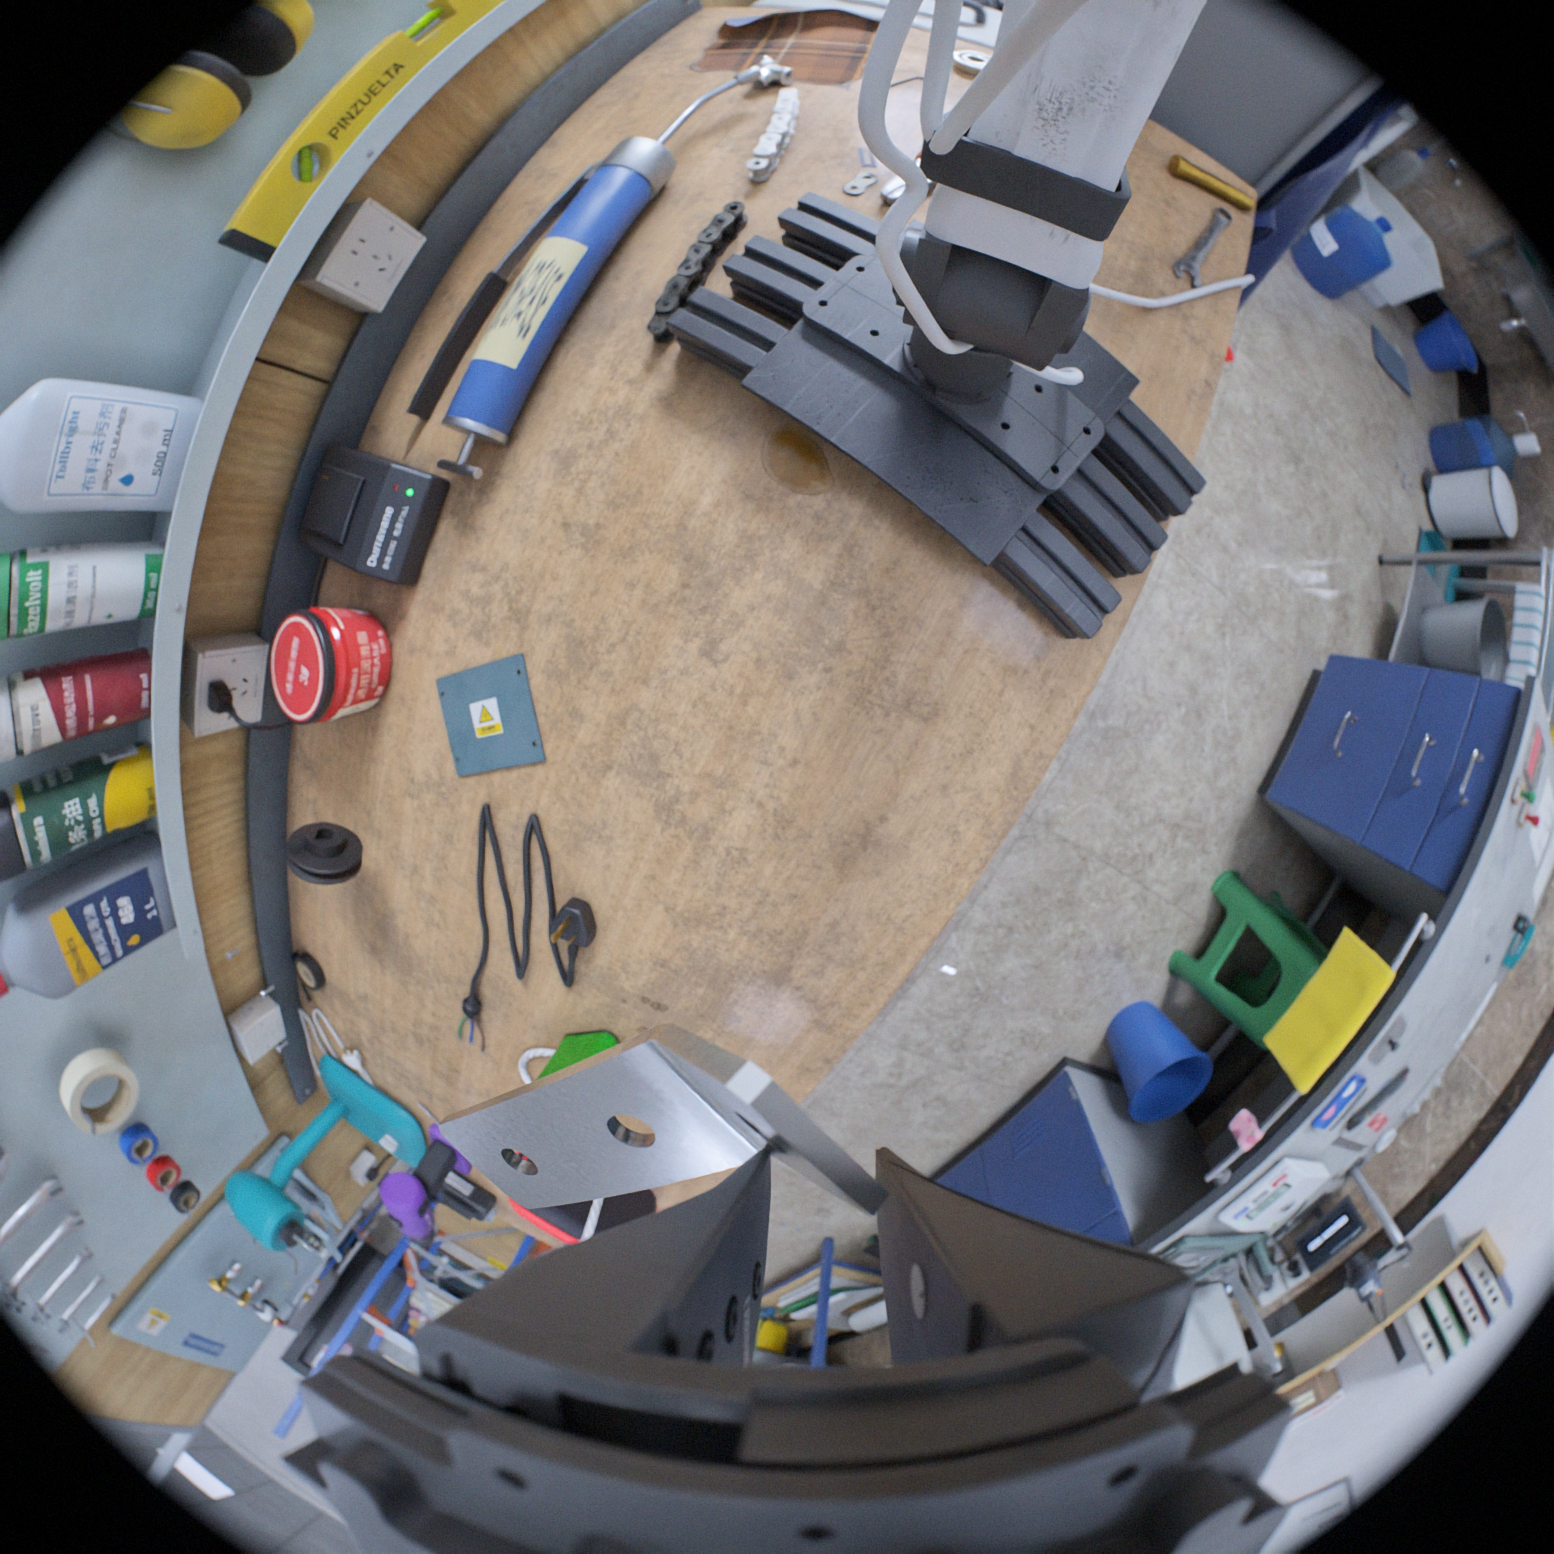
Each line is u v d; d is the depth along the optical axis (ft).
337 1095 1.983
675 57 0.592
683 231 0.896
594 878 1.419
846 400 0.883
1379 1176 1.461
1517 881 0.947
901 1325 0.173
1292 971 2.693
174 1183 0.813
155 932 0.821
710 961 1.439
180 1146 0.992
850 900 1.331
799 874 1.330
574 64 0.501
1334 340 1.995
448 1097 1.893
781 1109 0.212
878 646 1.157
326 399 0.936
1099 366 0.766
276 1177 1.353
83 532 0.389
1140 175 0.585
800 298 0.836
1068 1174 3.302
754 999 1.456
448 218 0.793
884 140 0.217
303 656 1.062
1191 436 0.878
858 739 1.220
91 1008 0.626
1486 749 1.129
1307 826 2.910
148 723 0.754
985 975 4.445
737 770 1.279
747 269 0.823
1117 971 4.267
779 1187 5.699
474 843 1.453
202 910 1.250
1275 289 2.033
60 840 0.449
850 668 1.179
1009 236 0.337
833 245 0.791
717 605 1.180
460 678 1.305
